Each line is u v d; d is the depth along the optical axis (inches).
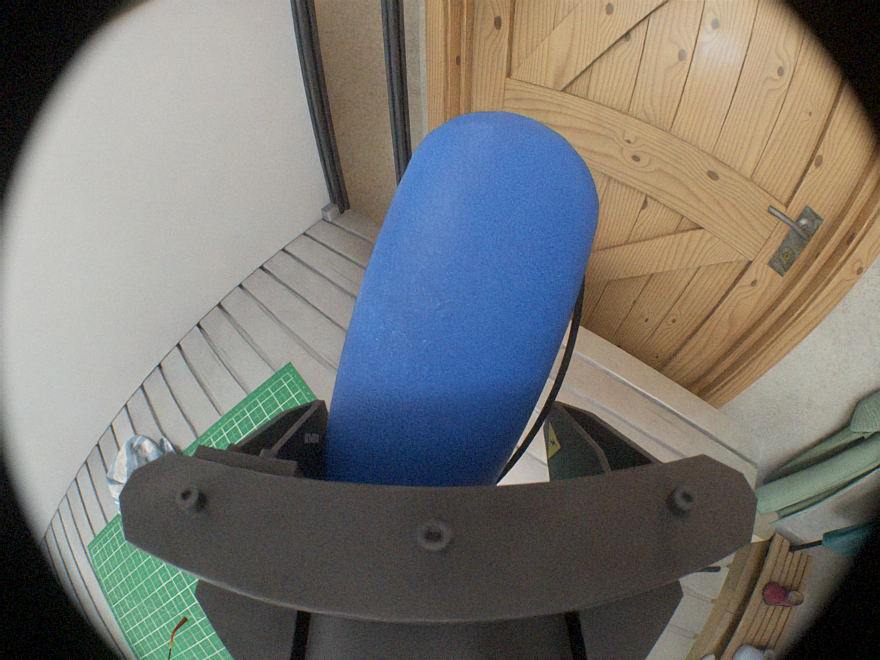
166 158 12.77
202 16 8.68
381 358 3.21
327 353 19.33
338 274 23.03
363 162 30.49
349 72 22.38
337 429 3.53
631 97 21.27
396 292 3.10
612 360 19.10
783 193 16.42
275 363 18.88
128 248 13.17
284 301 21.65
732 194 19.93
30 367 8.01
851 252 11.23
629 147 24.23
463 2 20.75
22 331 7.14
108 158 9.32
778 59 9.50
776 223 18.01
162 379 17.74
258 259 23.28
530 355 3.44
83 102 5.99
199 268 18.84
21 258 6.14
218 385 17.80
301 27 13.67
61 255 8.84
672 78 17.49
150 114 10.23
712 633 24.81
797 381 20.93
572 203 3.11
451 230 2.97
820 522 23.22
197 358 18.85
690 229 25.60
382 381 3.25
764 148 15.61
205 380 17.94
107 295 12.85
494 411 3.51
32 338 7.97
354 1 17.31
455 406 3.38
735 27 10.32
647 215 28.33
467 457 3.62
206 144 14.64
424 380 3.26
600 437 3.89
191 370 18.57
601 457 2.93
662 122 20.99
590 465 3.09
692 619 9.57
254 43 12.70
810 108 9.95
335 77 21.74
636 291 35.28
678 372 36.84
